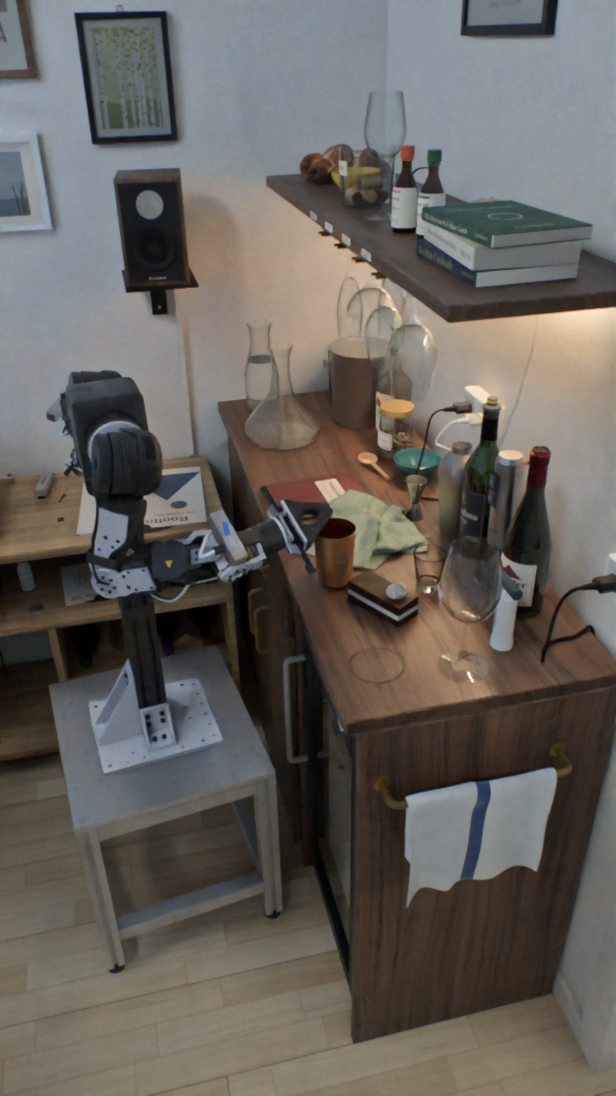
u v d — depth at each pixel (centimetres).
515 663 134.5
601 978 155.3
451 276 117.4
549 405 147.8
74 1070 166.7
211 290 220.1
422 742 129.6
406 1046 169.3
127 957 187.0
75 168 198.5
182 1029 173.2
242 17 190.9
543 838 137.3
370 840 138.6
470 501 154.3
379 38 199.4
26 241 204.1
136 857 209.8
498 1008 175.5
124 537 137.6
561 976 174.9
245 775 169.5
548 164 137.3
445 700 127.5
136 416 141.0
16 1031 173.6
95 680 195.6
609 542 134.9
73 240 206.4
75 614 213.5
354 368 205.9
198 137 201.2
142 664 169.7
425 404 208.6
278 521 138.9
